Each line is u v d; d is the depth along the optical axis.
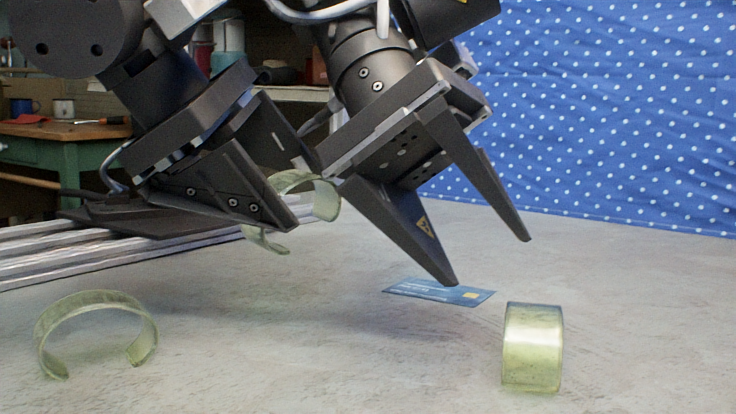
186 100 0.478
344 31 0.480
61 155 2.337
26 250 0.690
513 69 1.004
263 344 0.500
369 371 0.458
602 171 0.947
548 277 0.682
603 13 0.920
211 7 0.439
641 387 0.442
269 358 0.476
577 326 0.549
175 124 0.452
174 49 0.470
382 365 0.468
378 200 0.453
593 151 0.951
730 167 0.854
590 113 0.947
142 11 0.441
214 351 0.486
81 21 0.388
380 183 0.467
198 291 0.619
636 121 0.913
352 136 0.455
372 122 0.448
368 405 0.411
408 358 0.480
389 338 0.516
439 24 0.485
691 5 0.857
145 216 0.786
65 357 0.471
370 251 0.771
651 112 0.900
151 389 0.426
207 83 0.495
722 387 0.444
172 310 0.568
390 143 0.436
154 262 0.710
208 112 0.458
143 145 0.465
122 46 0.396
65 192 2.256
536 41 0.978
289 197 0.978
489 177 0.433
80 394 0.418
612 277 0.687
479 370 0.463
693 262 0.749
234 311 0.568
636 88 0.907
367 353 0.488
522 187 1.019
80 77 0.397
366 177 0.456
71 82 3.159
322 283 0.649
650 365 0.476
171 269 0.686
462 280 0.667
